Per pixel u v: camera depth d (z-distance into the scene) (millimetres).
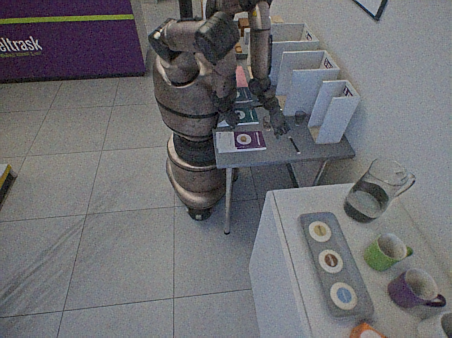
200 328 1407
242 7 892
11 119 2435
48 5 2268
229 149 1164
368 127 1082
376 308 708
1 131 2331
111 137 2311
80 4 2293
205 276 1580
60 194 1925
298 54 1261
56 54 2591
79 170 2070
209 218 1829
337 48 1266
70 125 2399
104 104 2603
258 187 2005
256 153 1168
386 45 943
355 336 627
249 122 1281
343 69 1230
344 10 1183
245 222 1815
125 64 2756
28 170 2059
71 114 2497
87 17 2374
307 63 1303
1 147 2208
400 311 704
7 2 2210
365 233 847
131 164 2121
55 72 2728
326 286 739
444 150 750
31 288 1513
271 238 938
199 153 1450
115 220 1802
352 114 1095
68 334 1374
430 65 773
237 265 1627
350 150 1193
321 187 960
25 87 2759
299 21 1683
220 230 1773
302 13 1628
